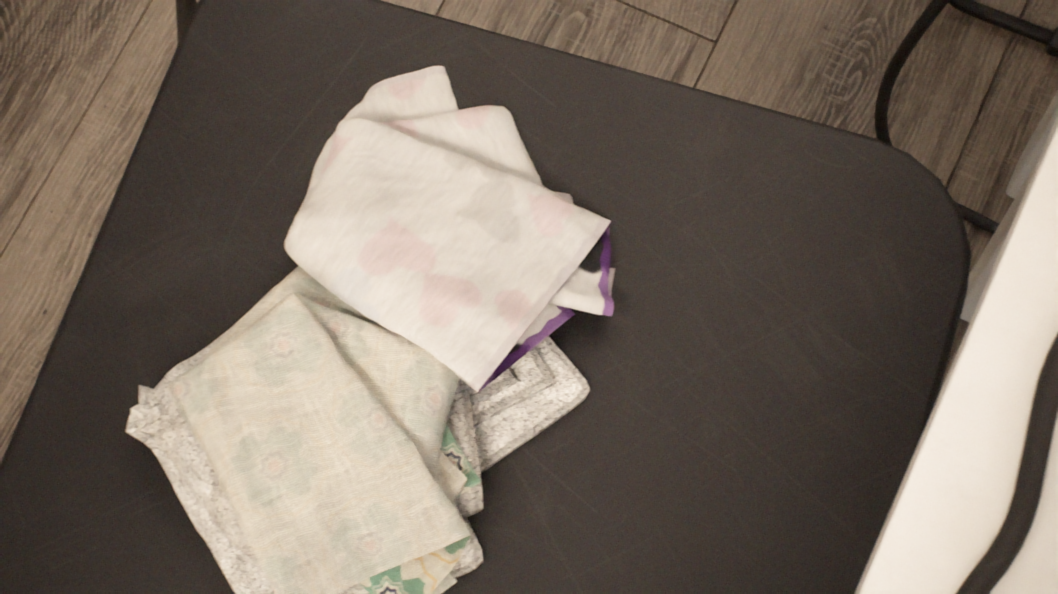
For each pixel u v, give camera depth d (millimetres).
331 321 943
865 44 1540
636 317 993
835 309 995
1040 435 669
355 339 941
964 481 672
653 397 980
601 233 995
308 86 1030
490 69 1034
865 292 998
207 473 925
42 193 1496
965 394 682
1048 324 690
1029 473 665
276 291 959
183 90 1028
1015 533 658
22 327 1463
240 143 1020
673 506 964
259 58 1034
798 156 1020
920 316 995
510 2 1548
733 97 1525
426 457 931
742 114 1027
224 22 1040
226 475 908
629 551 957
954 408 680
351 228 956
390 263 951
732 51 1537
